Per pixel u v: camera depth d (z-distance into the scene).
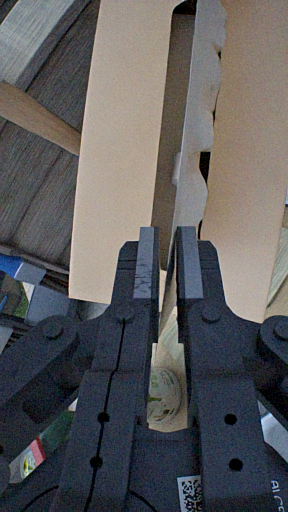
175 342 0.558
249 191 0.182
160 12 0.166
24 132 0.544
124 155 0.187
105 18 0.170
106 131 0.186
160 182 0.229
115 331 0.081
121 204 0.194
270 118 0.171
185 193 0.136
